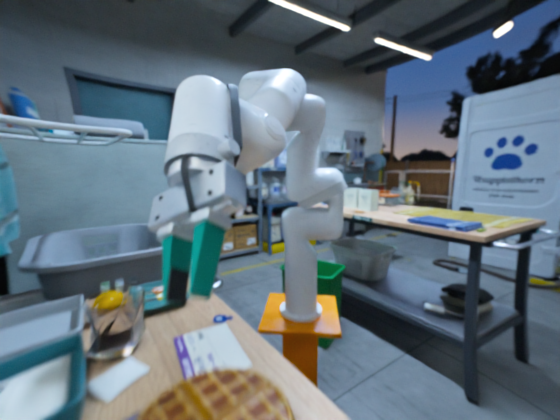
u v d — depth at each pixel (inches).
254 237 154.67
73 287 31.61
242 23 139.29
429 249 163.56
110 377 17.45
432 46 172.91
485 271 128.30
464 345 60.42
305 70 180.22
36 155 50.64
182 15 136.93
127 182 58.15
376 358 72.13
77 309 25.68
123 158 57.27
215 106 13.45
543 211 123.65
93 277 32.19
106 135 57.53
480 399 62.74
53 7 115.18
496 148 131.97
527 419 61.16
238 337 21.34
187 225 12.01
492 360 73.89
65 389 17.16
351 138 209.93
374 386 63.39
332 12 122.34
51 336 22.18
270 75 23.51
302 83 23.68
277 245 155.72
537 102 123.05
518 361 74.98
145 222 60.92
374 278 88.67
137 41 128.00
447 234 59.35
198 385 14.87
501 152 130.87
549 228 123.23
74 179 53.46
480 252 56.75
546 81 121.66
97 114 125.94
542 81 122.24
